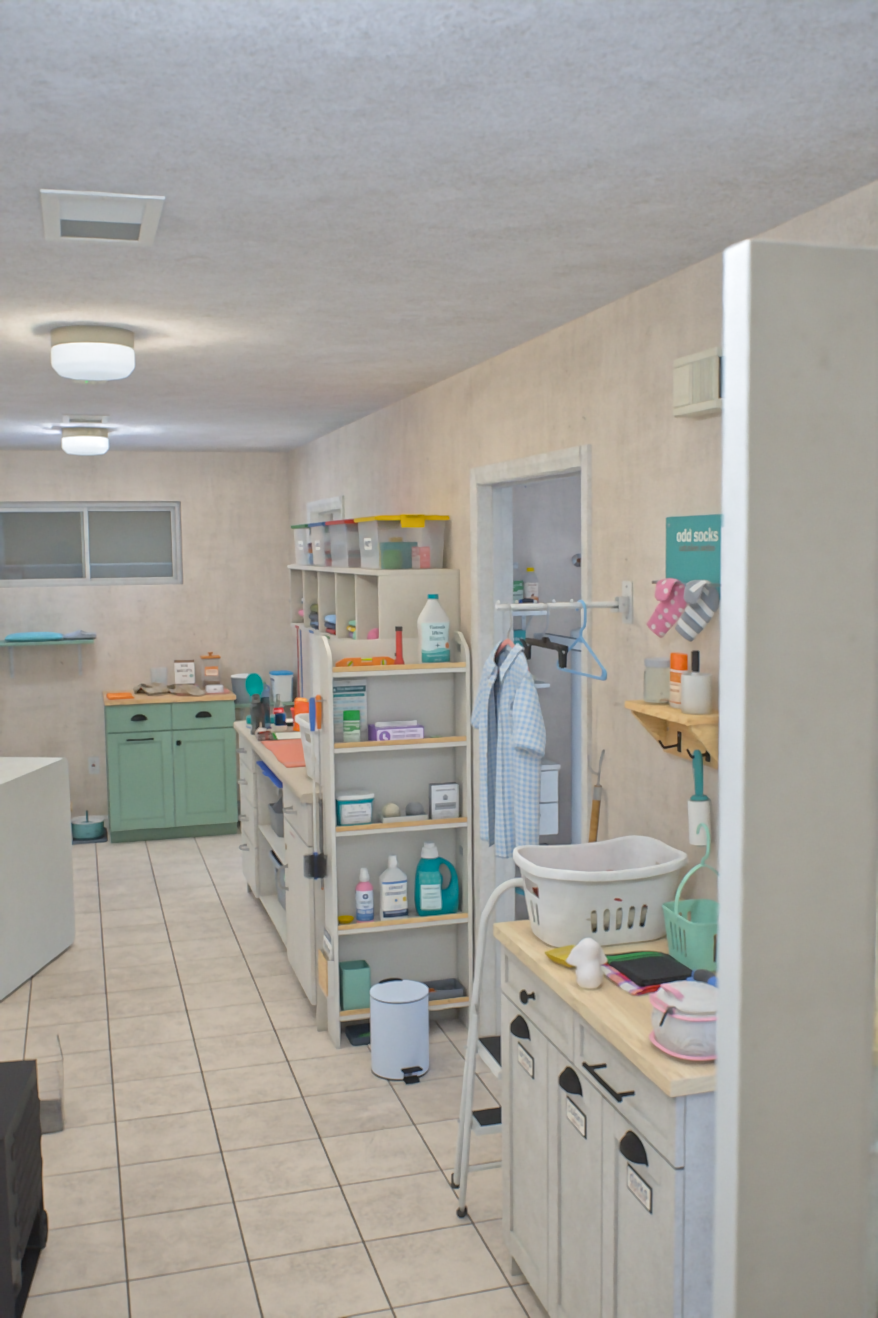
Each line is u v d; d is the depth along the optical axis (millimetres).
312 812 4568
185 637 8146
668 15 1483
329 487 6935
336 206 2307
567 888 2745
